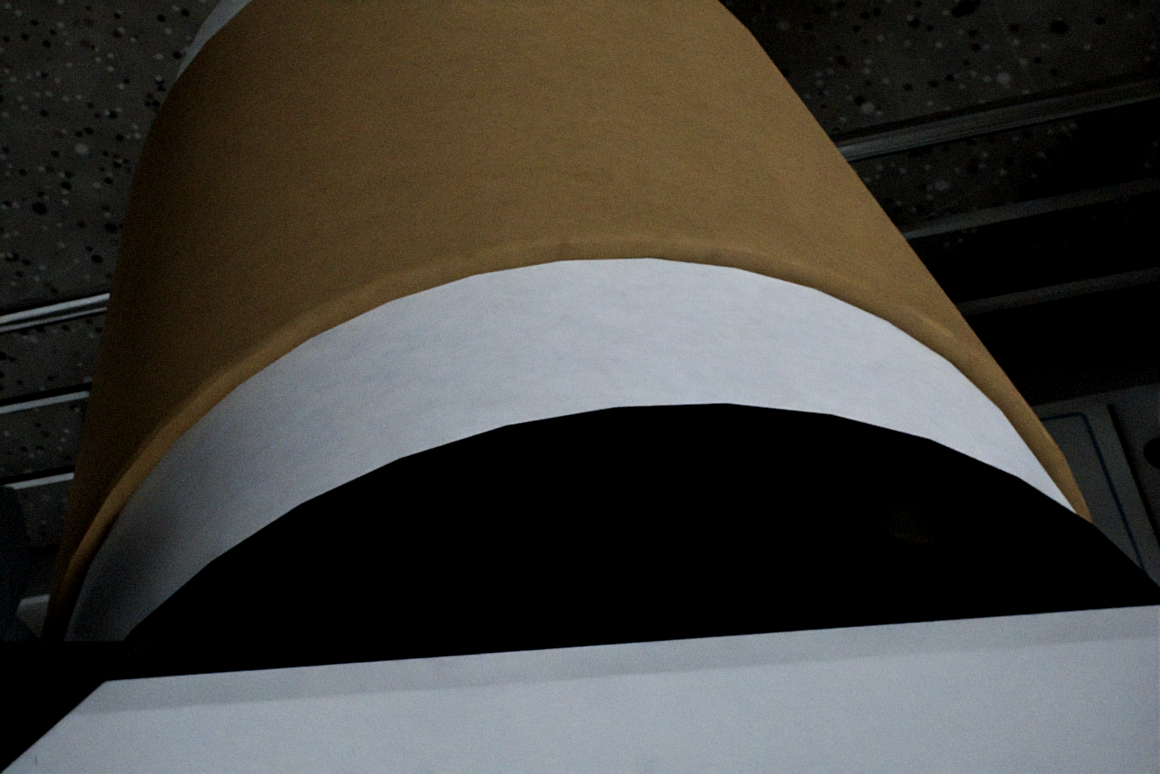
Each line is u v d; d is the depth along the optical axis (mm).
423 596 152
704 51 210
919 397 169
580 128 189
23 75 654
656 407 156
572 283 172
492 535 152
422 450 158
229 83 215
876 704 118
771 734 116
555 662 125
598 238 174
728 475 154
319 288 177
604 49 203
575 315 168
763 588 150
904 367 173
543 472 154
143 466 178
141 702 124
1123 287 602
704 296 172
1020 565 158
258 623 154
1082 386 602
